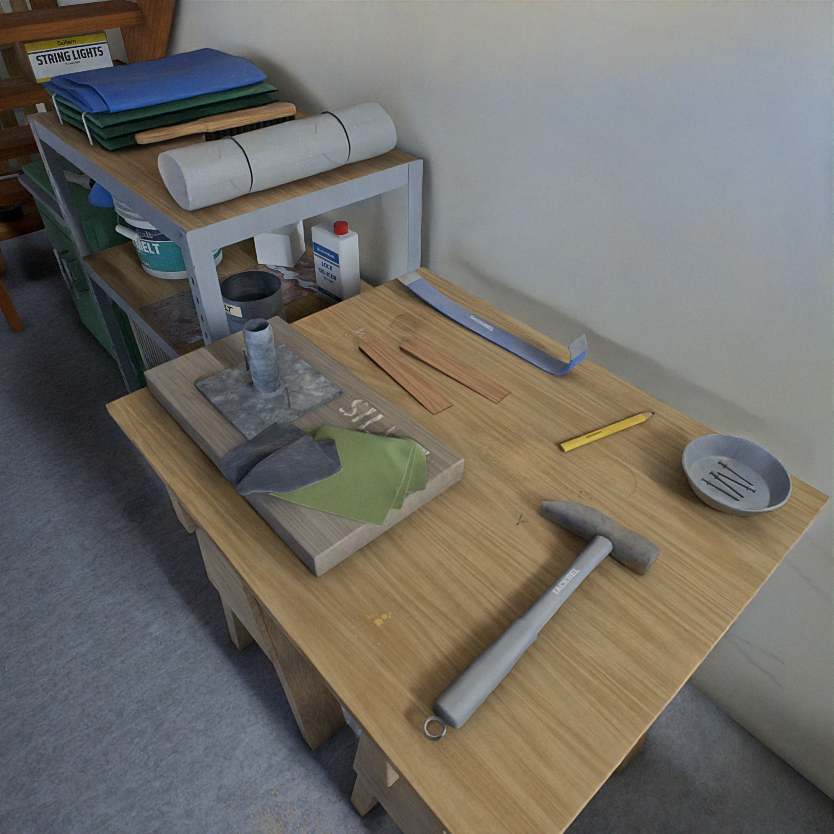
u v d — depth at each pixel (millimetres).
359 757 897
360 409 871
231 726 1333
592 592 705
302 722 1236
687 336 1032
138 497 1798
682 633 669
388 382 976
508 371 1002
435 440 828
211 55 1471
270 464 743
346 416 859
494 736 587
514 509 792
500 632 667
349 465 780
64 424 2018
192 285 1094
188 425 853
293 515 731
